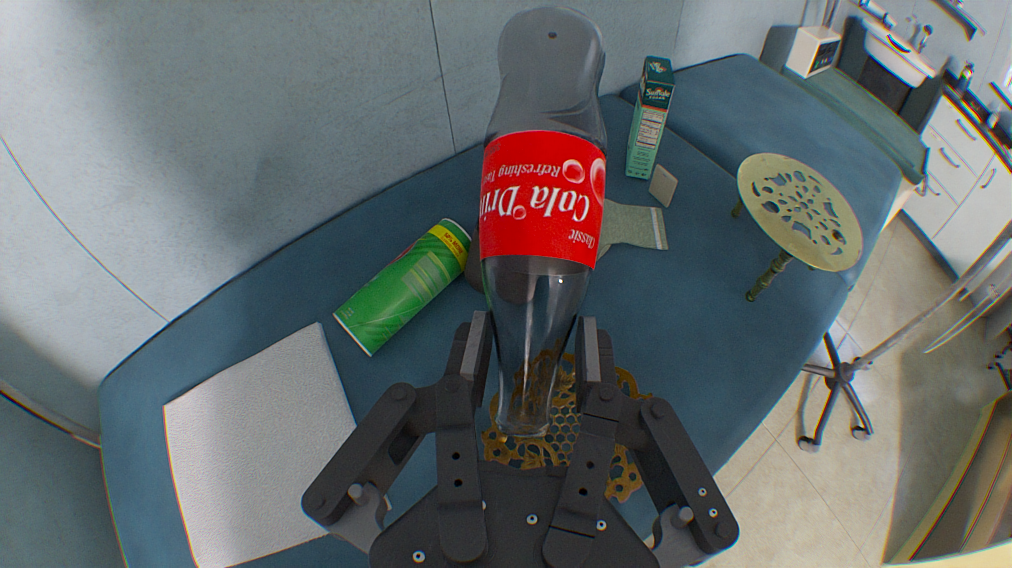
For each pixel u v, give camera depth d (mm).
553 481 106
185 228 425
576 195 151
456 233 452
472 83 573
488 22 500
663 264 493
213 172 407
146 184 341
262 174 462
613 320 453
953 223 1054
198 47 285
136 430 369
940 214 1124
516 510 98
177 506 318
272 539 308
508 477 107
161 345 449
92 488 376
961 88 792
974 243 942
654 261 496
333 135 495
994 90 603
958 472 647
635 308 460
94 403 434
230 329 463
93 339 383
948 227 1095
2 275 180
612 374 143
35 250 231
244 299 490
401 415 123
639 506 337
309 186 529
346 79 445
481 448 379
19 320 232
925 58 990
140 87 260
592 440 110
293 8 329
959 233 1031
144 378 416
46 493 223
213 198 431
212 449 360
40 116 158
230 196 448
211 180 412
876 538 693
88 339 374
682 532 94
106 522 357
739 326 438
